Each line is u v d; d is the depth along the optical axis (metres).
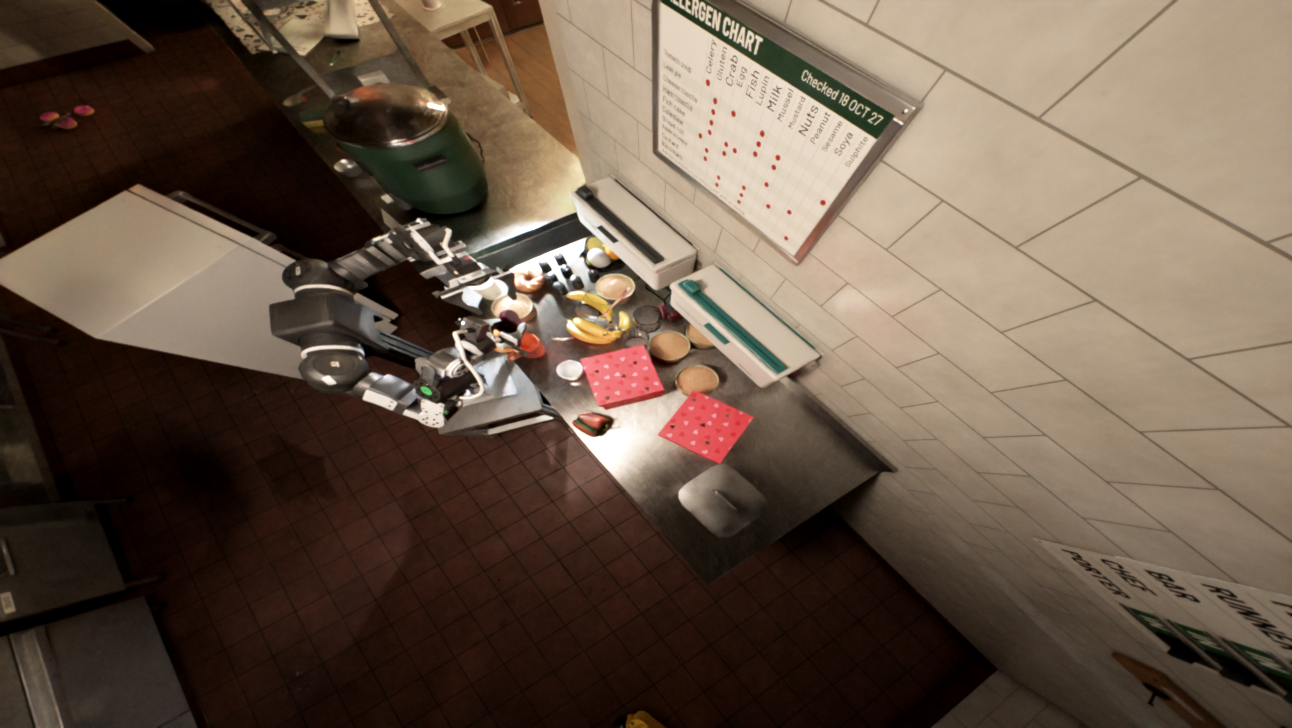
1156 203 0.277
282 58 1.499
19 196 2.309
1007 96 0.298
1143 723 0.860
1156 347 0.339
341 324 0.730
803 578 1.640
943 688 1.492
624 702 1.468
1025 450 0.547
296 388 1.902
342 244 2.232
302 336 0.723
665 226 0.902
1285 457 0.324
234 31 1.552
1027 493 0.609
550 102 2.733
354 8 1.548
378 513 1.697
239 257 1.257
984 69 0.297
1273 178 0.233
